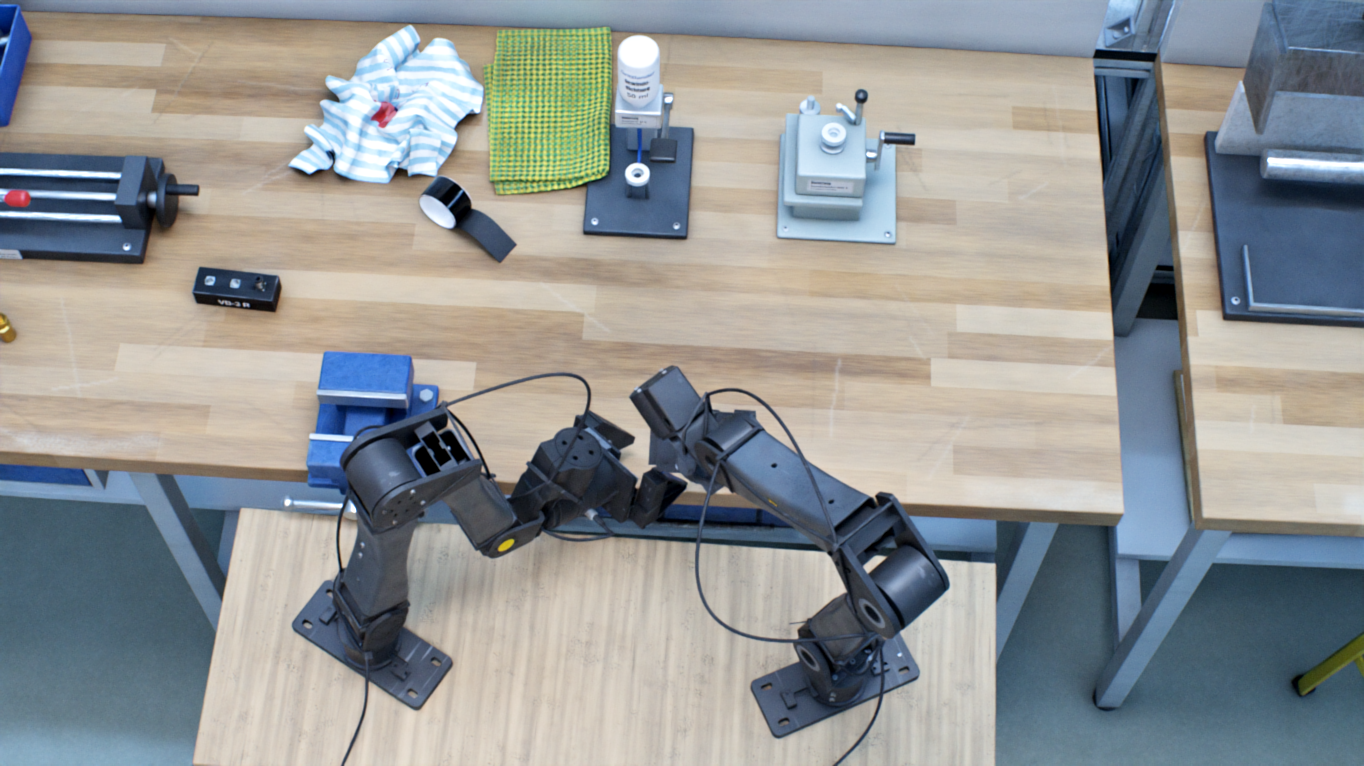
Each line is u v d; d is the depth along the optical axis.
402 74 2.675
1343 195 2.585
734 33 2.725
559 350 2.480
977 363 2.474
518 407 2.439
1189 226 2.581
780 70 2.706
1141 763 3.132
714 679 2.227
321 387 2.310
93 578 3.286
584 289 2.526
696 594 2.279
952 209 2.591
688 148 2.623
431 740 2.188
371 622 2.116
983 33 2.690
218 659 2.234
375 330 2.494
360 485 1.916
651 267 2.543
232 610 2.265
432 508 3.114
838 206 2.525
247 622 2.257
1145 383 3.234
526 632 2.254
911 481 2.391
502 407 2.439
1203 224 2.583
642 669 2.233
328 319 2.501
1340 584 3.290
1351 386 2.460
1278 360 2.478
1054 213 2.589
